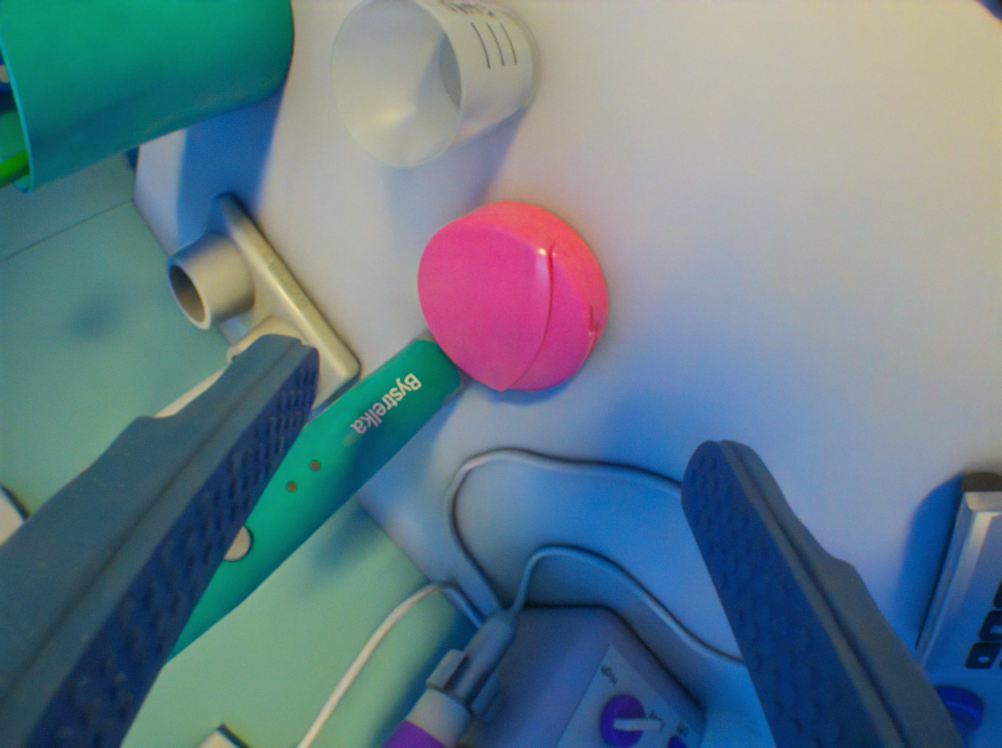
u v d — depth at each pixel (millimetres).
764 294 134
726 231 130
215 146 226
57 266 266
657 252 144
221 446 59
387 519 340
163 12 121
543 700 215
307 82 175
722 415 161
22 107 97
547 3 120
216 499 57
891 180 101
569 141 140
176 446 55
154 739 216
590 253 153
